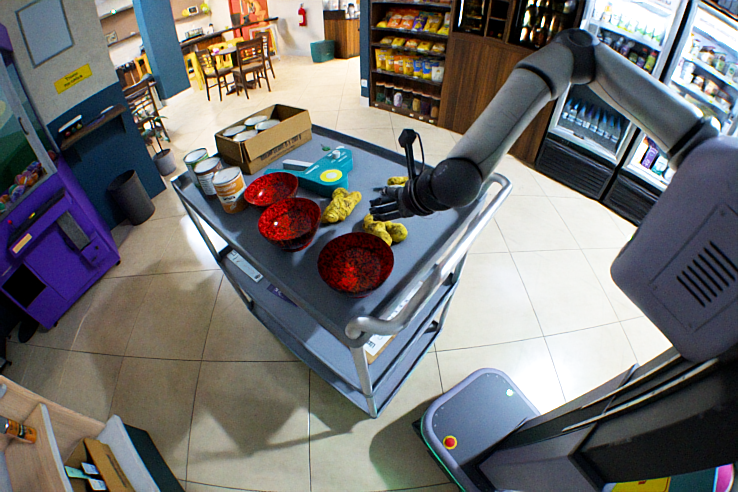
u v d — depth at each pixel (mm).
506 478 643
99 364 1077
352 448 1049
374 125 2826
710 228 154
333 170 679
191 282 1494
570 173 2225
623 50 1408
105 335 1193
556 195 2234
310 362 1123
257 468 947
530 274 1673
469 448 863
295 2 4542
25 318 1030
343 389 1064
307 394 1177
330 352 796
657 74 1286
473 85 2333
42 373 919
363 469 998
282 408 1125
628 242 266
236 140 672
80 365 1039
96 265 1347
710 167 143
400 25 2288
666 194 204
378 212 527
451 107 2625
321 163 700
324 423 1105
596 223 2050
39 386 862
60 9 523
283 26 5187
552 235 1909
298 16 4618
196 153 649
